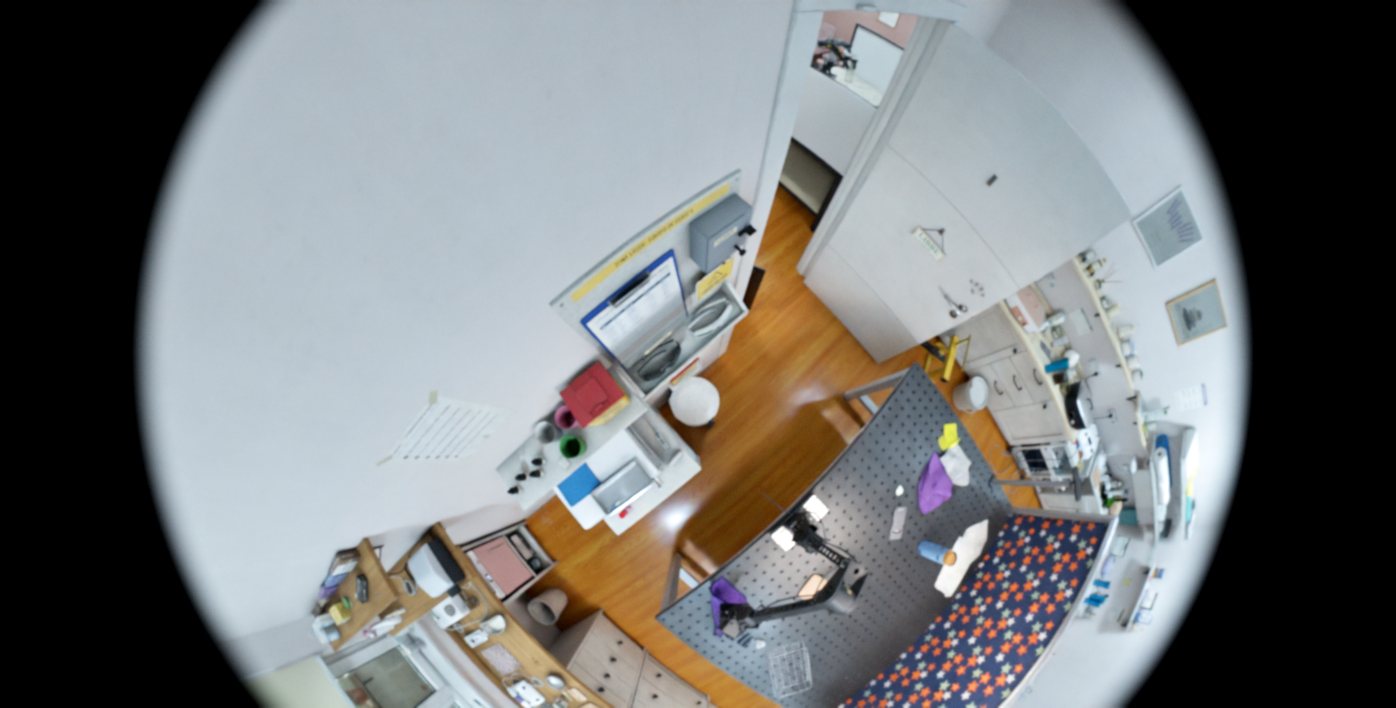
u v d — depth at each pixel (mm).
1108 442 1083
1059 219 543
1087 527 537
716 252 656
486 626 1044
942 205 998
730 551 1934
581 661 1182
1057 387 1293
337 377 233
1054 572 567
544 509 2002
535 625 1604
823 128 1601
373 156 138
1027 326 1340
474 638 994
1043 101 345
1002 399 1837
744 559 1152
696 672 1668
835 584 617
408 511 591
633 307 692
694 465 1321
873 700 789
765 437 2118
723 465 2079
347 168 124
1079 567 451
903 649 965
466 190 244
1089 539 487
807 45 333
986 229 872
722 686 1622
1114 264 719
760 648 1033
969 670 558
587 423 745
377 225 185
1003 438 2032
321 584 352
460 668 827
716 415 2158
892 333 1858
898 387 1310
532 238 370
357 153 124
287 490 196
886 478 1214
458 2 90
